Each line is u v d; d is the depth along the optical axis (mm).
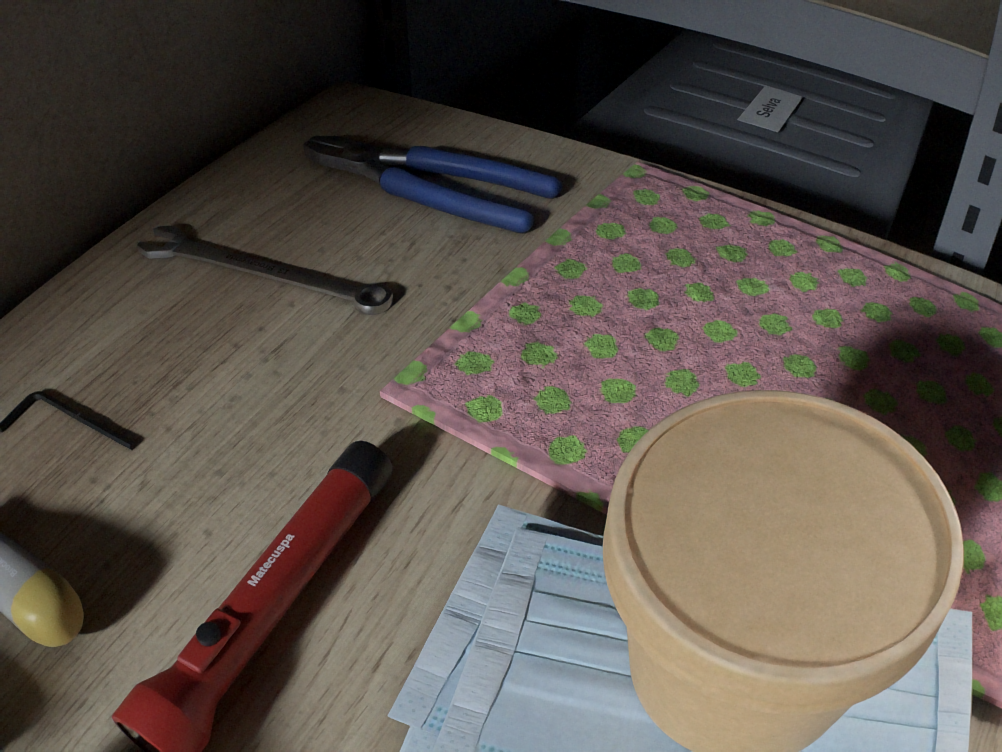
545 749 264
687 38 917
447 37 788
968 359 422
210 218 526
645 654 236
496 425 394
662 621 205
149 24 491
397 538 356
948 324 442
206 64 549
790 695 194
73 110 467
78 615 306
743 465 241
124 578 339
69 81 455
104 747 284
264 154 581
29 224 470
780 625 203
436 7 753
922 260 491
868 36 482
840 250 488
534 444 386
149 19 489
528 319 445
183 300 468
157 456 387
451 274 480
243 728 294
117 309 464
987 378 412
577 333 437
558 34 978
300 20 611
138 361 434
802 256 483
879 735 255
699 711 229
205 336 447
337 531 339
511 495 372
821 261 480
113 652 314
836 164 727
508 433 391
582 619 297
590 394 407
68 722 289
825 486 233
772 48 523
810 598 208
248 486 375
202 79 552
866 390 407
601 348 429
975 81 459
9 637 314
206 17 531
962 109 475
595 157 569
